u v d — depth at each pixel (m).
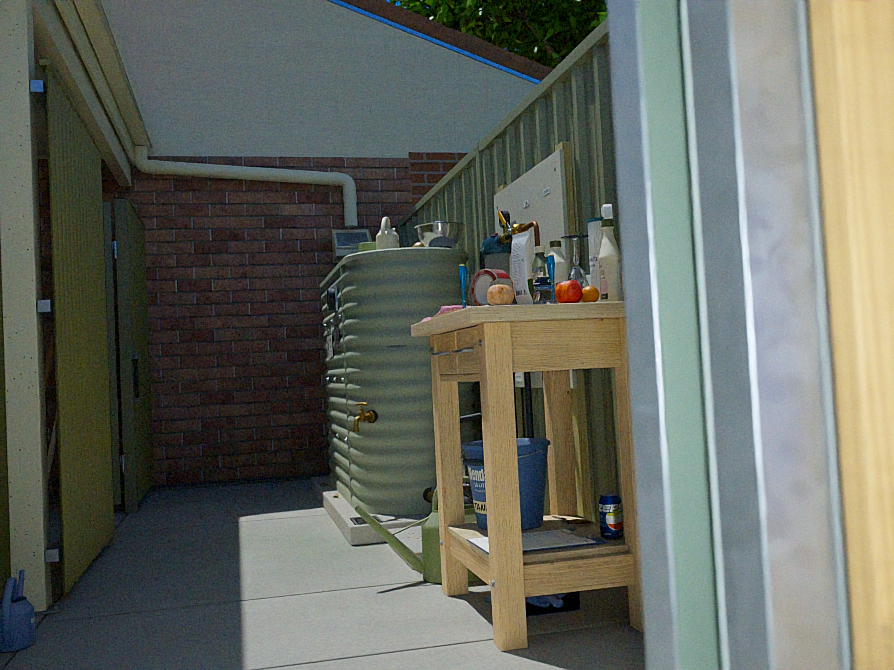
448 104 6.424
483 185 4.204
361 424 3.960
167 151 5.940
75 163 3.329
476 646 2.222
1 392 2.778
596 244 2.434
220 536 3.988
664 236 0.504
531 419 3.235
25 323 2.793
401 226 6.210
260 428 5.980
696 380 0.511
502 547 2.183
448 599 2.689
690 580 0.498
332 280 4.665
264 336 6.019
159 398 5.835
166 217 5.914
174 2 6.001
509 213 3.415
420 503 3.842
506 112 6.526
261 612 2.650
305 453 6.043
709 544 0.509
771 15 0.424
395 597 2.746
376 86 6.304
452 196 4.875
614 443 2.908
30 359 2.791
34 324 2.799
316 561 3.342
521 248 2.213
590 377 3.022
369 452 3.927
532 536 2.457
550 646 2.192
